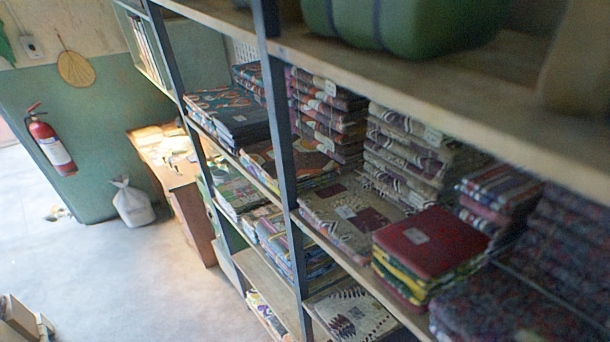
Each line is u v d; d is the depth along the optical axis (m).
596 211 0.556
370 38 0.574
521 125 0.397
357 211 0.909
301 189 1.066
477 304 0.641
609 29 0.321
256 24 0.683
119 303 2.586
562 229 0.622
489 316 0.621
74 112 2.674
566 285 0.662
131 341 2.353
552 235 0.634
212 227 2.465
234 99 1.348
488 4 0.549
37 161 2.774
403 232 0.716
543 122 0.403
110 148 2.960
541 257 0.675
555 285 0.673
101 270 2.829
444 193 0.851
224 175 1.948
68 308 2.554
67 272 2.814
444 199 0.869
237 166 1.200
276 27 0.682
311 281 1.383
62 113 2.637
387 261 0.724
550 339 0.586
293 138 1.185
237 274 2.241
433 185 0.827
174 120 2.995
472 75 0.523
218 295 2.639
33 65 2.392
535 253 0.683
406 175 0.883
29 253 2.974
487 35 0.590
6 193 3.625
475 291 0.665
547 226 0.638
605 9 0.316
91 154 2.907
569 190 0.588
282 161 0.880
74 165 2.779
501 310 0.631
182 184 2.274
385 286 0.771
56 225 3.245
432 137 0.748
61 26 2.355
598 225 0.574
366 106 1.007
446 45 0.546
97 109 2.745
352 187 0.990
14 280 2.753
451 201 0.893
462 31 0.548
